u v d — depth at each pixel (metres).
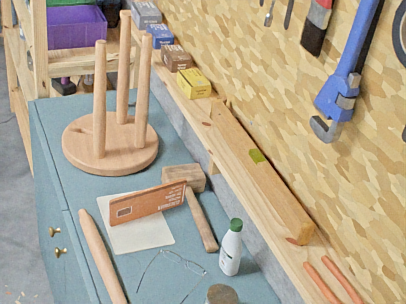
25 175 2.801
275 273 1.404
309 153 1.145
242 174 1.262
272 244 1.110
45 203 1.893
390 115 0.909
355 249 1.050
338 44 1.004
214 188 1.684
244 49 1.333
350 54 0.925
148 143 1.770
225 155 1.308
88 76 2.625
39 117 1.868
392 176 0.926
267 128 1.289
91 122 1.816
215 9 1.443
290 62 1.158
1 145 2.956
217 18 1.440
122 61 1.686
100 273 1.373
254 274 1.457
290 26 1.138
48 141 1.767
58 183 1.627
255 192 1.220
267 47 1.234
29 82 2.520
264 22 1.126
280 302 1.396
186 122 1.813
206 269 1.448
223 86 1.469
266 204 1.195
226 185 1.601
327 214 1.118
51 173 1.656
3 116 3.154
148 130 1.823
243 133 1.296
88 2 2.140
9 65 3.011
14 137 3.022
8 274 2.317
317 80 1.081
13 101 3.040
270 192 1.189
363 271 1.036
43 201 1.942
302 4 1.087
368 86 0.947
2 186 2.717
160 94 2.002
